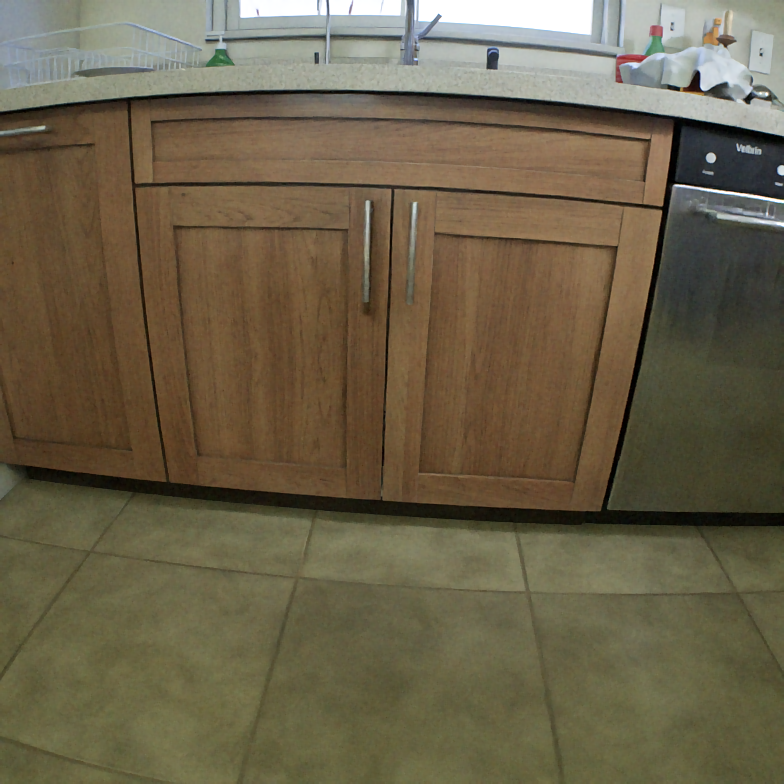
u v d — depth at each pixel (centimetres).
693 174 85.4
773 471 106.8
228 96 86.4
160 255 97.8
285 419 110.3
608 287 95.9
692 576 109.8
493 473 112.2
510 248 94.5
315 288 99.5
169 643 90.8
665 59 80.9
